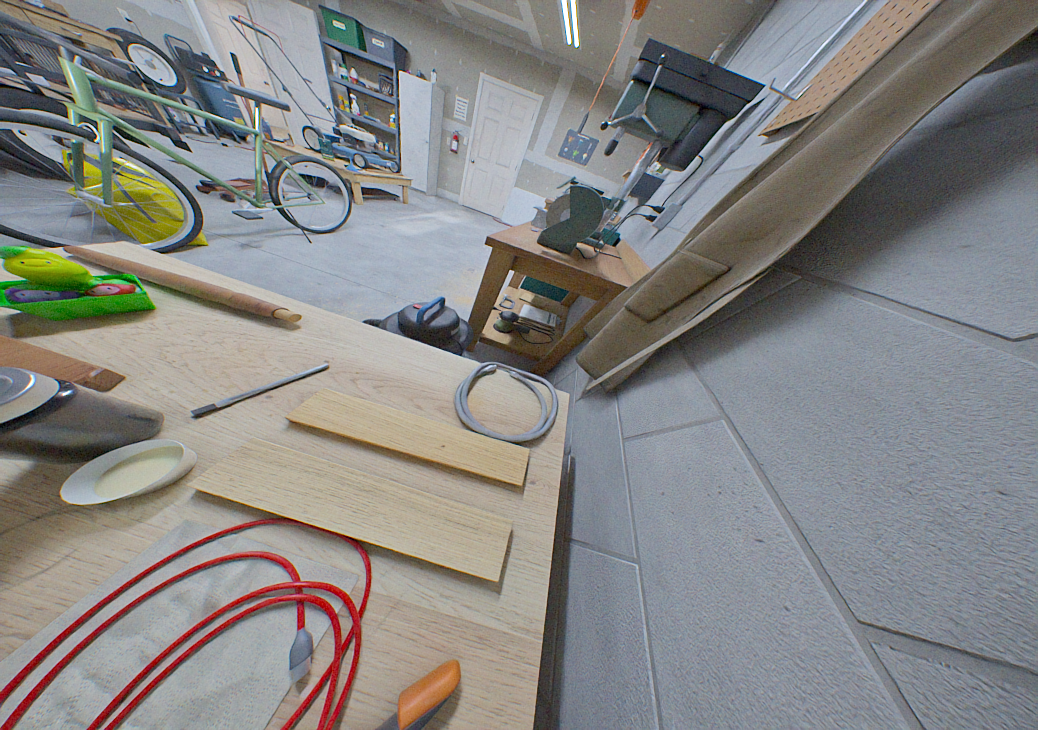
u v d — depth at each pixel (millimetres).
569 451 588
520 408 438
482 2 2470
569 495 489
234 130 3280
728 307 385
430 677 186
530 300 1603
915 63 226
